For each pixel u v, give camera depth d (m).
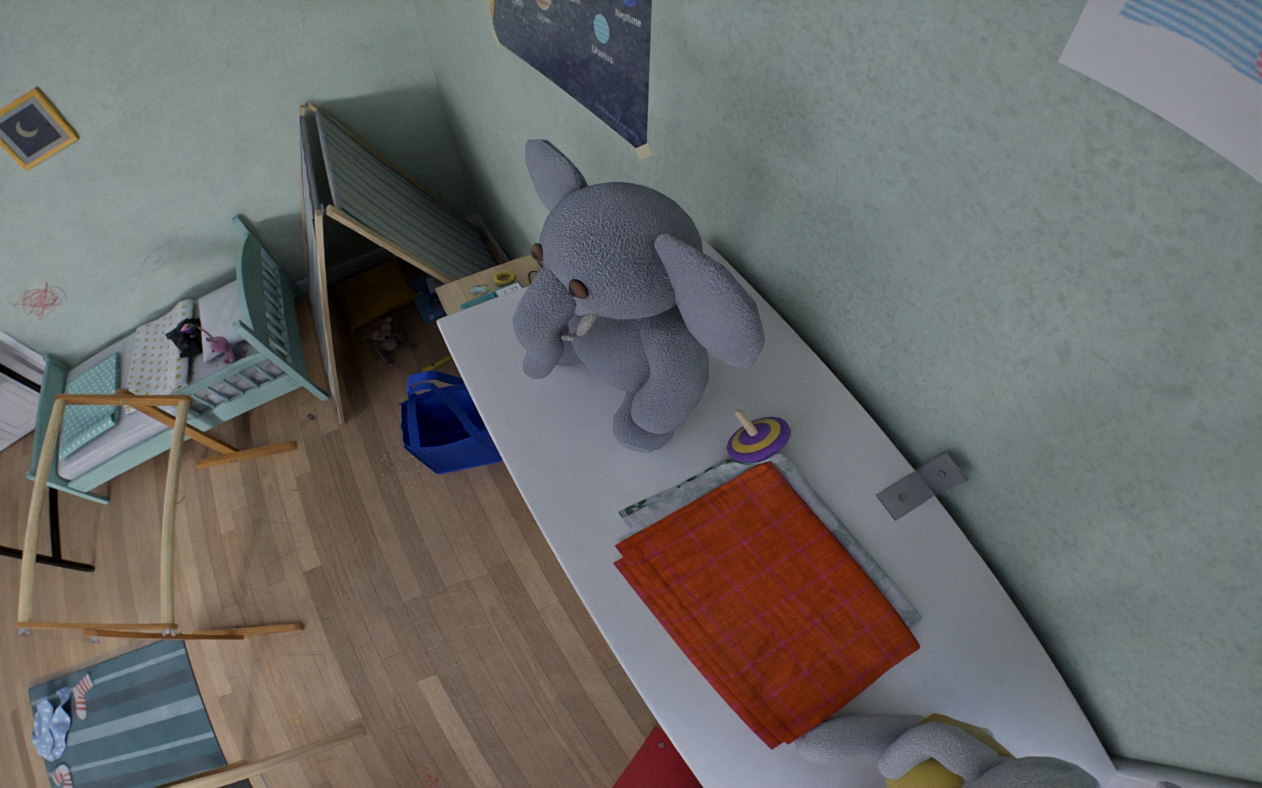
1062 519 0.287
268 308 1.794
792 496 0.377
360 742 1.297
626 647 0.334
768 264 0.484
